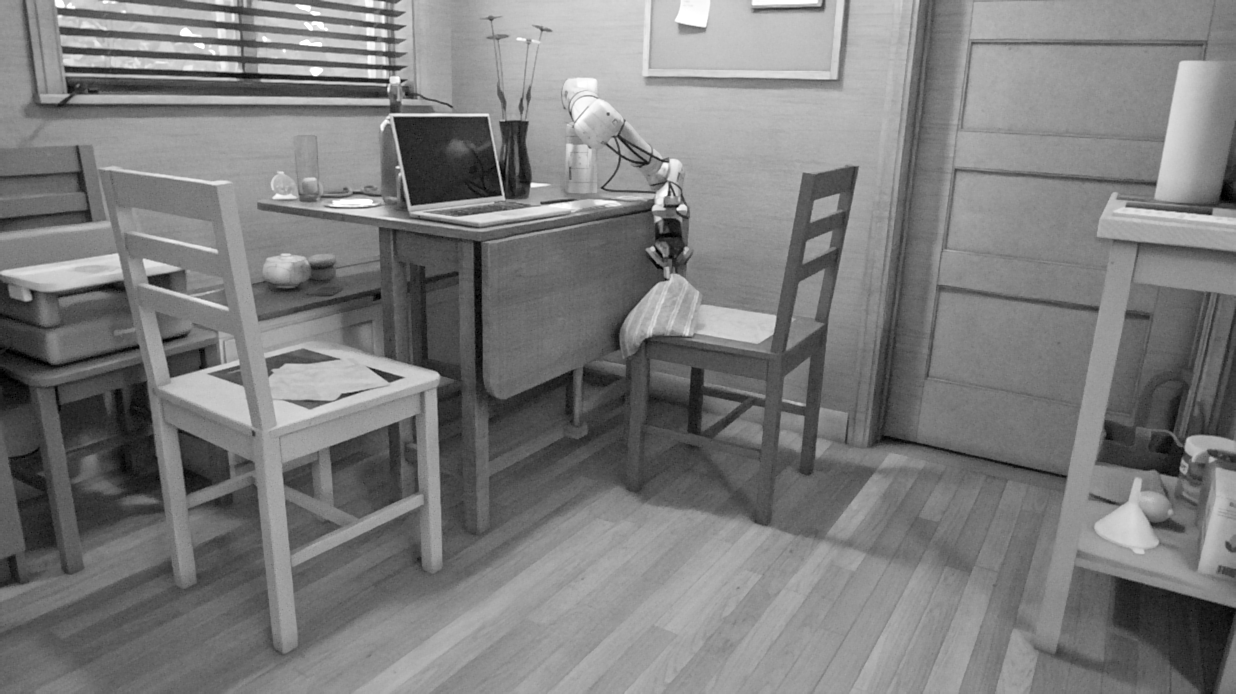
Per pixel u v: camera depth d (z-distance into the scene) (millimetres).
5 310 1761
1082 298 2323
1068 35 2202
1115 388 2336
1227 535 1500
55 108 2036
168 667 1526
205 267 1404
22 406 2086
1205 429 2124
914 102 2384
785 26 2467
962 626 1730
